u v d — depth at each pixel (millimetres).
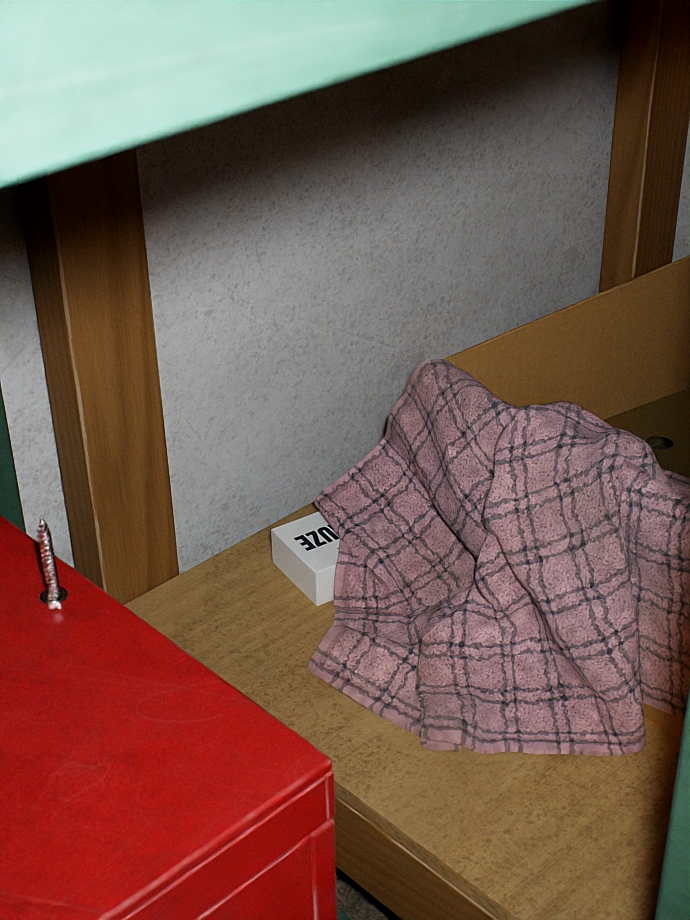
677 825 432
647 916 736
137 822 455
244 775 472
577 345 1012
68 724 495
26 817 458
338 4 210
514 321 1265
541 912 739
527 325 966
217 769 475
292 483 1132
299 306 1058
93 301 851
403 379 1182
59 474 953
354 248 1076
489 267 1207
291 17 204
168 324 971
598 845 777
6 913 425
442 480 909
